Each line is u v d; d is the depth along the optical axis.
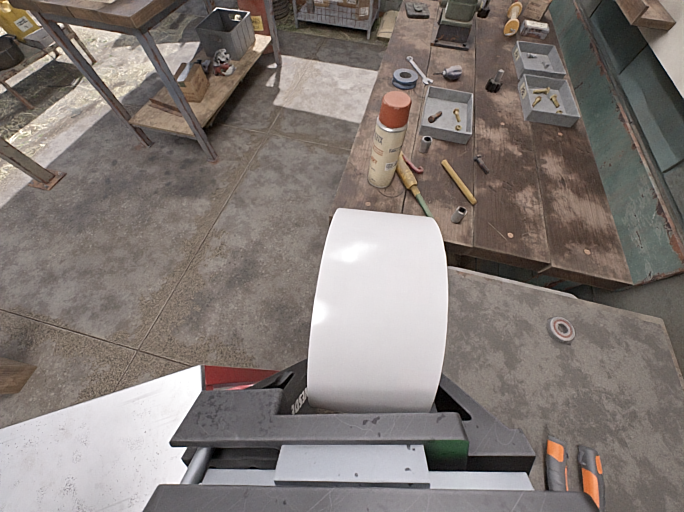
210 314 1.349
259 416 0.076
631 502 0.327
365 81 2.416
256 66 2.484
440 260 0.089
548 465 0.328
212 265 1.482
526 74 0.824
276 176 1.820
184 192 1.728
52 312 1.331
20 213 1.612
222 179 1.792
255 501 0.058
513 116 0.774
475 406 0.094
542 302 0.450
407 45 0.960
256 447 0.072
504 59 0.932
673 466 0.346
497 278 0.554
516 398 0.379
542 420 0.367
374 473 0.061
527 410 0.372
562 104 0.806
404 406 0.088
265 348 1.278
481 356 0.405
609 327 0.433
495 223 0.584
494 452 0.080
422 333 0.081
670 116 0.542
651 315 0.493
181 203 1.684
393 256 0.090
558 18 1.058
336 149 1.968
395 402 0.087
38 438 0.380
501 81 0.813
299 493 0.058
